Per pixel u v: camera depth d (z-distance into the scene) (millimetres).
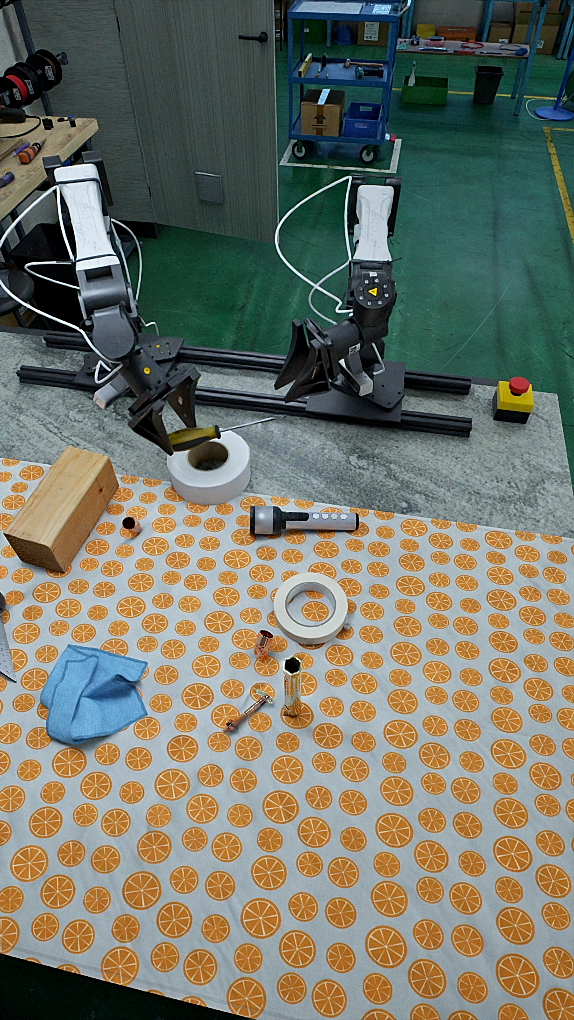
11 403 1240
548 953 645
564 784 757
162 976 636
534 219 3616
